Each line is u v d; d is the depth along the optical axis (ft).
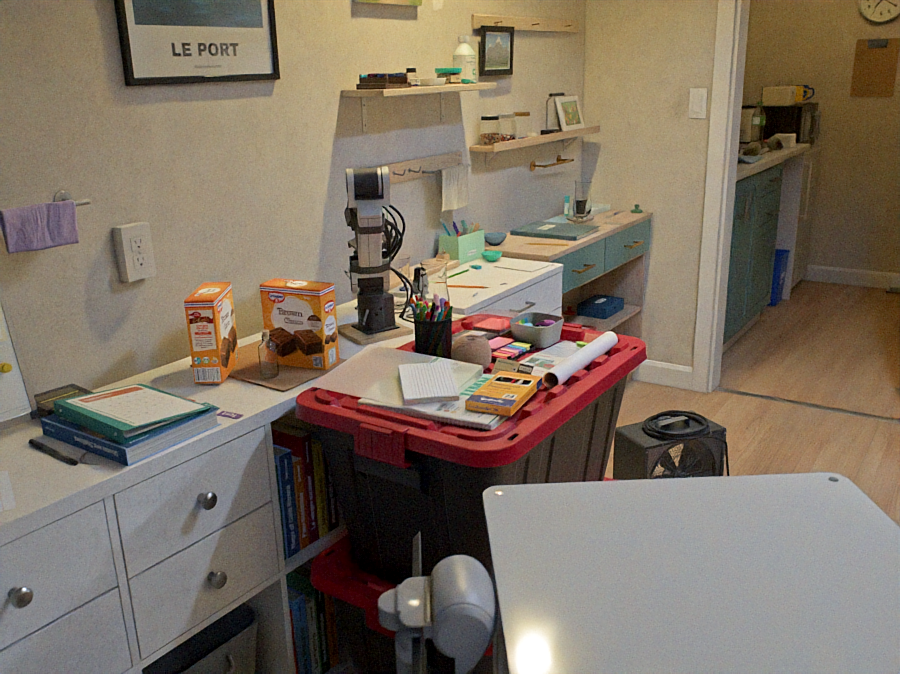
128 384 5.870
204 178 6.531
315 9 7.239
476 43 9.367
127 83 5.825
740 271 13.110
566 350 6.262
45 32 5.319
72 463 4.673
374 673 5.890
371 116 8.069
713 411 11.321
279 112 7.075
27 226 5.127
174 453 4.853
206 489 5.103
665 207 11.577
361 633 5.747
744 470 9.687
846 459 9.887
